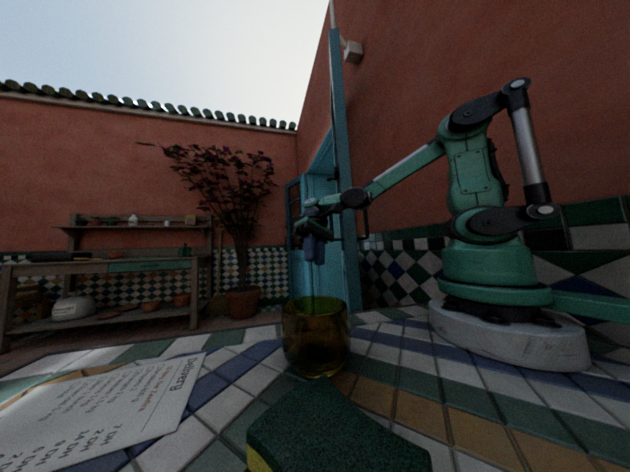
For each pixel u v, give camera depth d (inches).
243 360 8.17
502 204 9.08
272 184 93.63
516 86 8.02
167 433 4.94
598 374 6.63
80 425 5.24
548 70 11.63
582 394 5.79
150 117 83.02
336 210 11.83
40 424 5.32
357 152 35.54
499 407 5.44
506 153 13.76
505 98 8.38
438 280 10.69
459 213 9.74
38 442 4.80
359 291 22.37
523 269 8.13
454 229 9.80
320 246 12.09
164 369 7.64
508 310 8.18
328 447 3.78
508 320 8.16
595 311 6.95
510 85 8.21
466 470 3.96
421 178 21.26
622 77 9.26
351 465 3.46
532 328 7.49
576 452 4.24
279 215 92.60
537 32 12.05
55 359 8.71
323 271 74.60
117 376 7.30
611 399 5.59
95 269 56.83
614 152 9.53
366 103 31.99
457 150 10.25
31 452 4.56
